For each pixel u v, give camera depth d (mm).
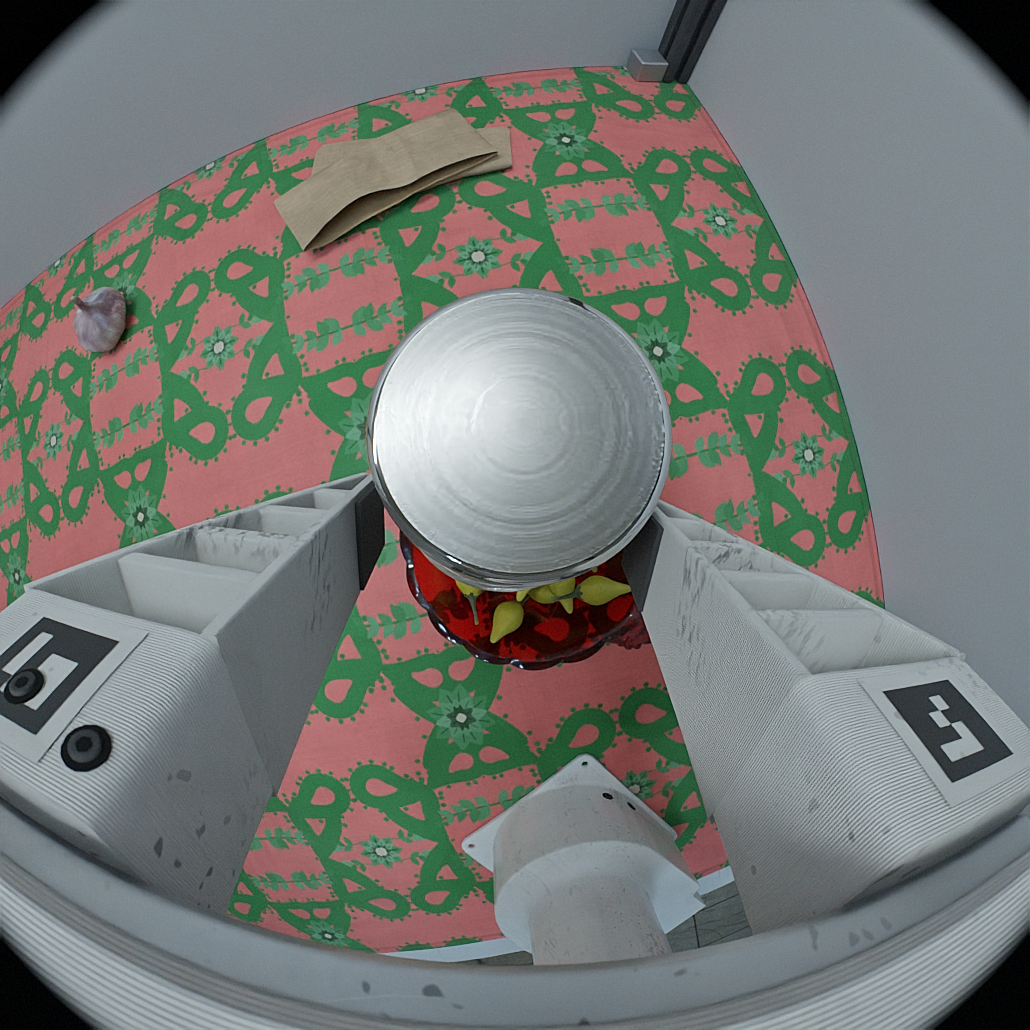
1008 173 99
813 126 213
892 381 256
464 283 300
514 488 73
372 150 276
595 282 305
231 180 289
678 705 68
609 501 74
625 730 307
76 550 284
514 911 228
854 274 253
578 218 304
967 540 218
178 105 207
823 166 228
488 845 297
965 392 194
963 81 89
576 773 300
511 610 267
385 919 299
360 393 297
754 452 311
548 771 305
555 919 196
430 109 297
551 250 303
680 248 308
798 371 314
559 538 74
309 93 260
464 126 280
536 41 264
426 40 241
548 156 303
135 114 190
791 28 168
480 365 74
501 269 301
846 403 314
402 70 268
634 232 306
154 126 213
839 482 316
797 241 295
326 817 296
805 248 290
